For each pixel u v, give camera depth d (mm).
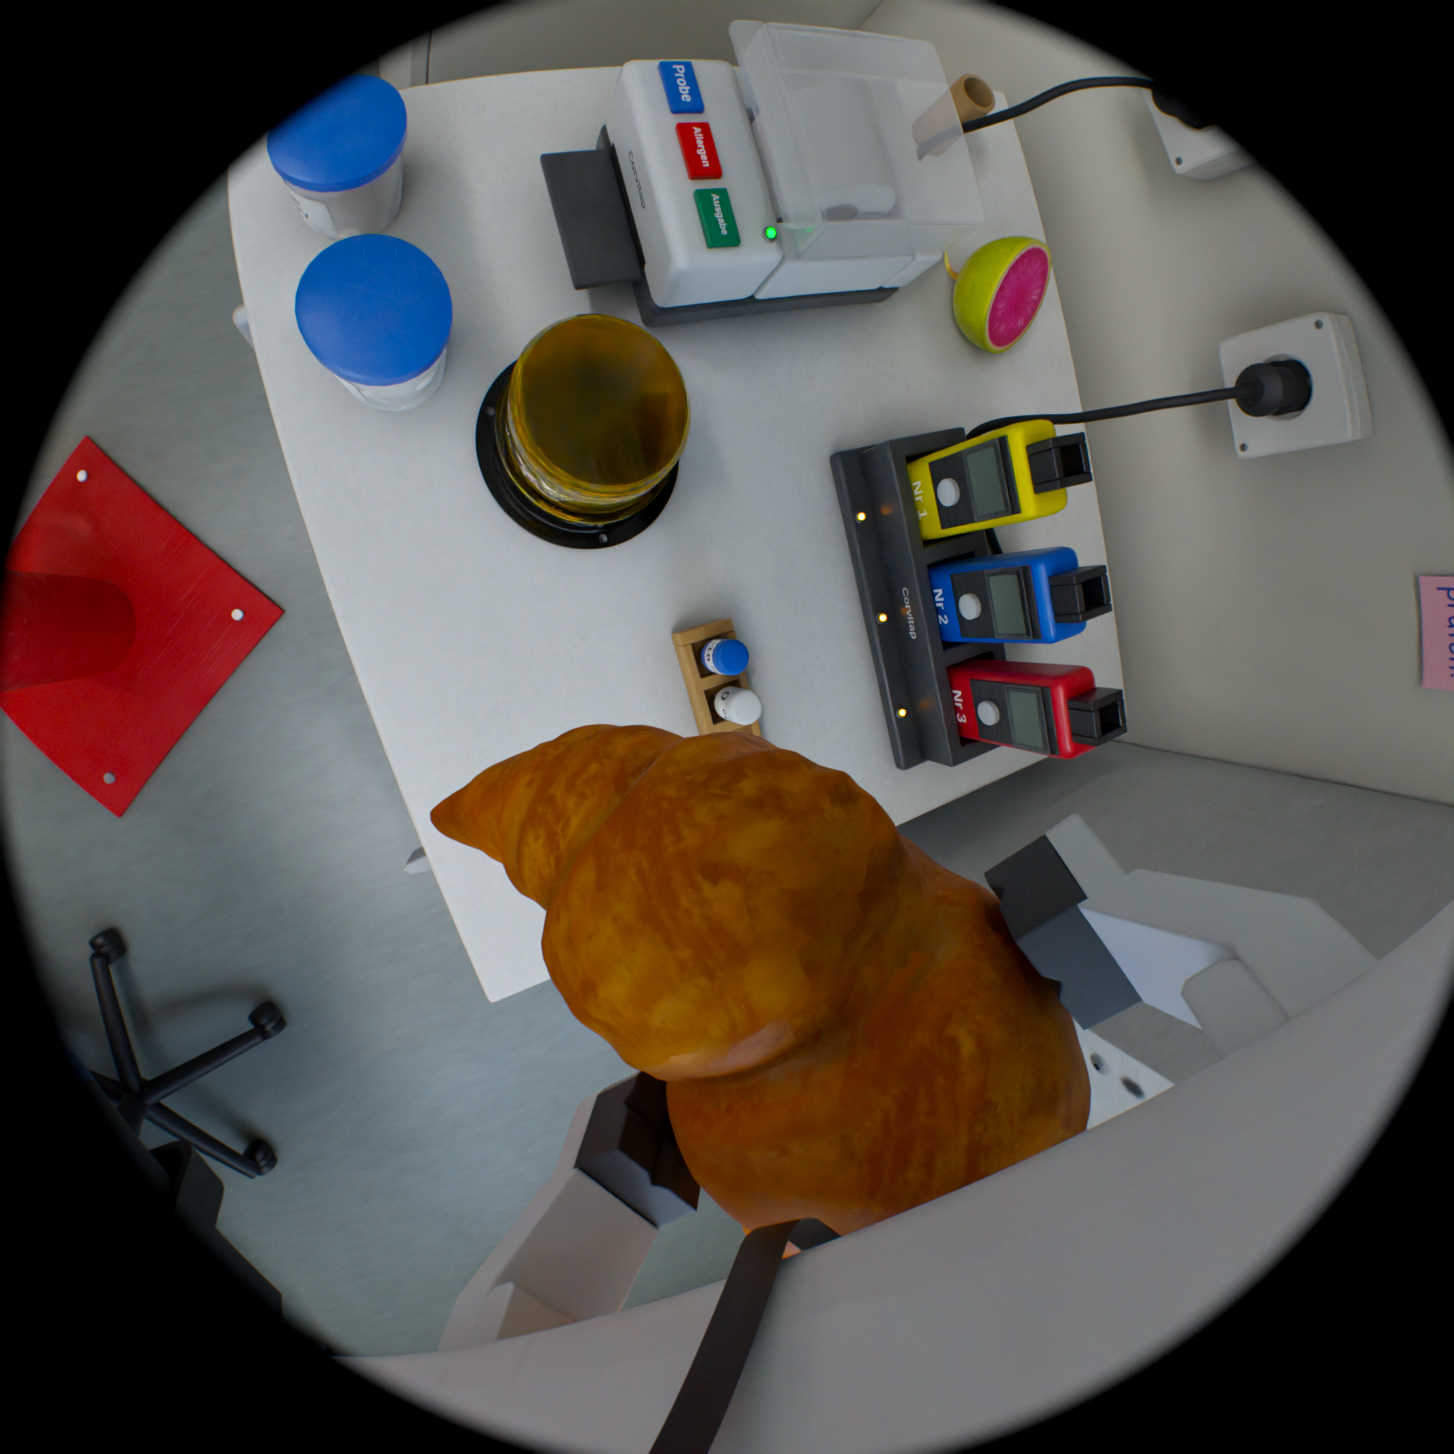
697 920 73
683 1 504
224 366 946
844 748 478
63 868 934
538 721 396
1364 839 377
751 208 319
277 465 1000
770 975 73
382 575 354
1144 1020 307
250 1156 1057
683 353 399
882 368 451
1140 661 593
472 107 331
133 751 958
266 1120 1106
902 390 459
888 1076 73
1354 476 378
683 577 418
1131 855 448
